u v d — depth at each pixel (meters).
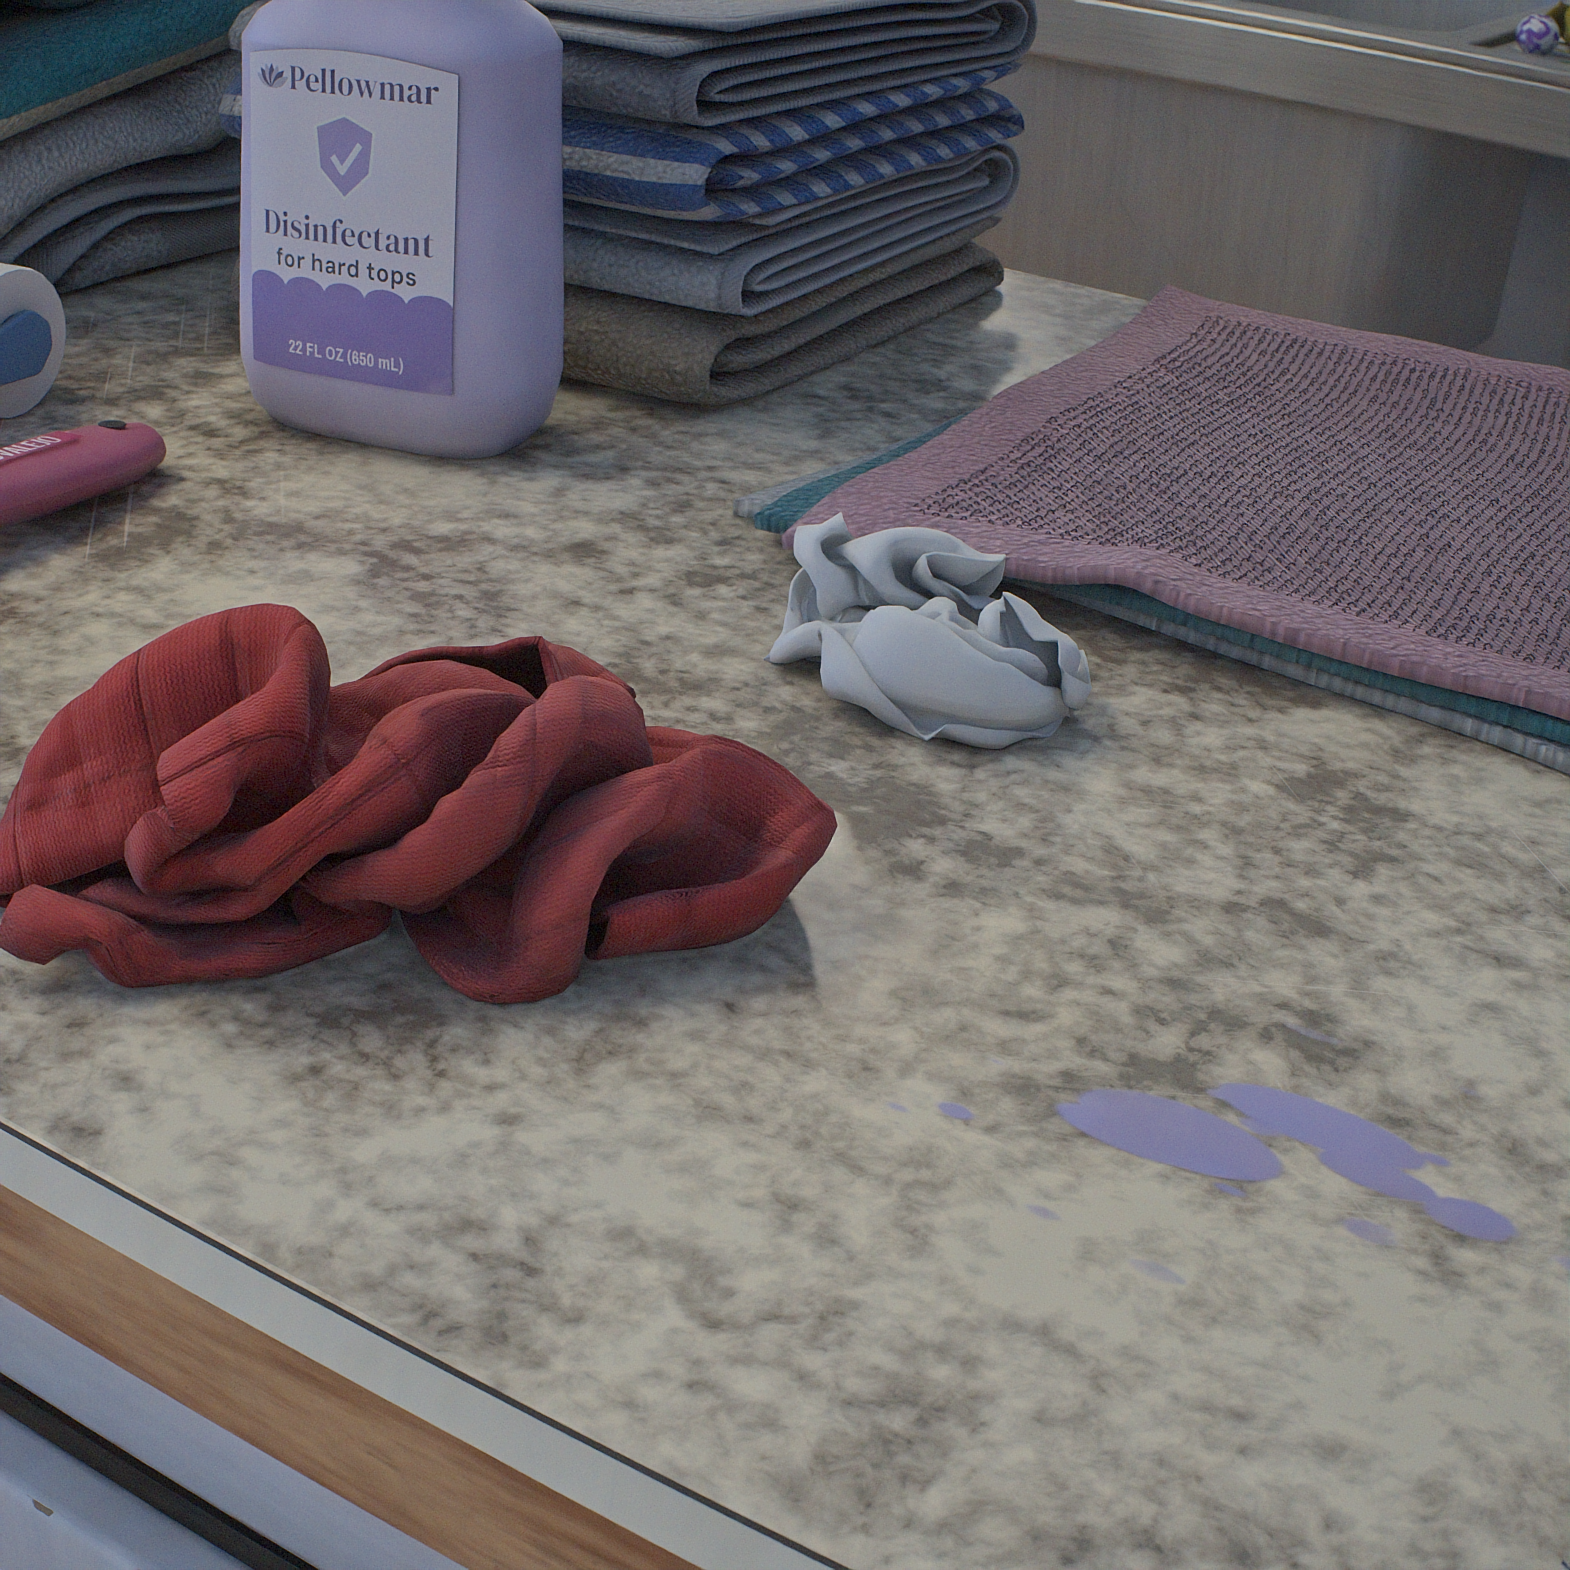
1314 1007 0.433
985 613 0.514
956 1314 0.351
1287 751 0.529
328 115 0.617
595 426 0.701
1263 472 0.658
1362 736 0.539
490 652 0.464
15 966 0.421
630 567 0.602
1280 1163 0.389
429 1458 0.340
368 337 0.645
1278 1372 0.342
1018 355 0.795
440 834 0.407
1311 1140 0.394
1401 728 0.545
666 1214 0.369
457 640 0.556
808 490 0.628
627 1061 0.406
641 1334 0.343
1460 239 1.733
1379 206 1.587
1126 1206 0.377
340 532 0.615
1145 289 1.716
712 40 0.658
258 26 0.619
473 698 0.421
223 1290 0.355
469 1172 0.375
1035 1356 0.344
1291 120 1.587
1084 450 0.664
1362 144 1.566
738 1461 0.321
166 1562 0.477
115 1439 0.496
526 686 0.496
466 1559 0.346
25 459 0.596
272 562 0.594
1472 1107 0.406
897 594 0.540
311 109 0.619
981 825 0.489
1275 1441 0.329
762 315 0.730
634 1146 0.384
